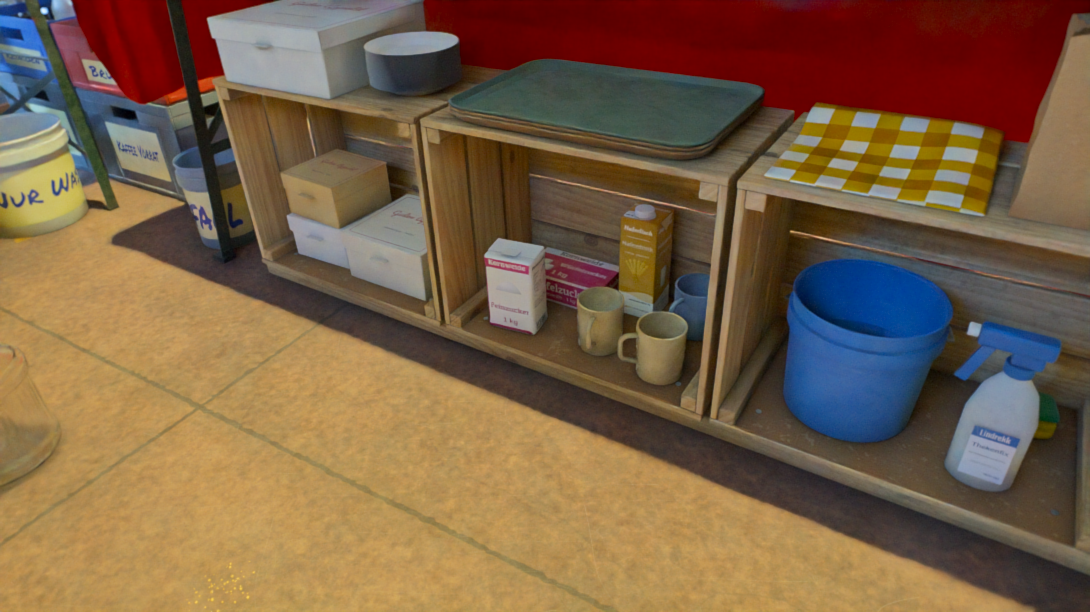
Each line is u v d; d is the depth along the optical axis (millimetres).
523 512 1021
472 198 1287
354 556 970
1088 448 979
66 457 1151
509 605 899
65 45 1896
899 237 1097
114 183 2100
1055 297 1019
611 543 971
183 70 1451
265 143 1494
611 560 948
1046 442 1020
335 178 1451
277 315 1475
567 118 1053
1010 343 856
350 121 1638
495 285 1260
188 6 1661
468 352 1344
